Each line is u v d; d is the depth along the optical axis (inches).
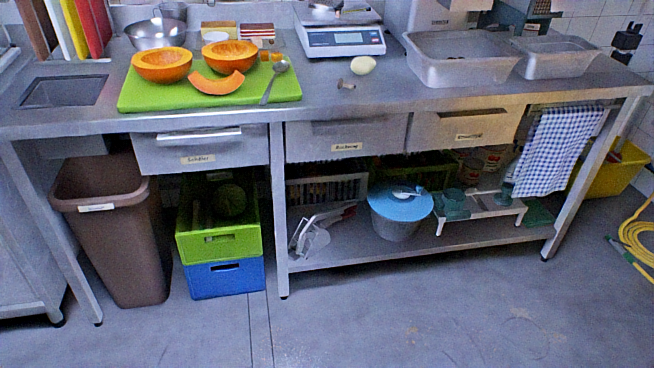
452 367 60.95
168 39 54.24
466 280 73.62
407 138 54.55
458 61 48.81
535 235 71.93
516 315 68.28
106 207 52.05
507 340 64.67
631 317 68.70
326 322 66.12
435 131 54.10
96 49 53.73
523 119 90.39
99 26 55.79
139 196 52.80
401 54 60.39
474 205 71.23
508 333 65.63
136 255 59.45
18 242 51.97
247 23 63.79
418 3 55.13
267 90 47.35
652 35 83.85
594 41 82.03
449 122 51.99
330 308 68.18
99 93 47.70
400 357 61.90
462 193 69.77
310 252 65.69
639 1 78.67
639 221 86.48
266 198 86.54
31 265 54.41
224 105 46.37
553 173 61.98
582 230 84.64
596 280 74.58
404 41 58.88
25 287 58.07
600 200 92.39
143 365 59.68
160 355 60.94
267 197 86.38
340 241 69.11
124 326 64.42
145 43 53.78
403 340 64.09
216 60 47.65
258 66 53.41
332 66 56.17
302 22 57.37
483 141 56.71
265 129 49.04
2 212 49.28
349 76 53.82
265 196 89.25
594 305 70.33
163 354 61.07
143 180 54.73
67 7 49.82
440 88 51.90
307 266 65.21
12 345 61.41
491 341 64.45
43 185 59.57
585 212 89.04
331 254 66.80
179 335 63.53
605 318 68.39
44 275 57.42
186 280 71.65
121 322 64.94
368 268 75.04
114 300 65.71
